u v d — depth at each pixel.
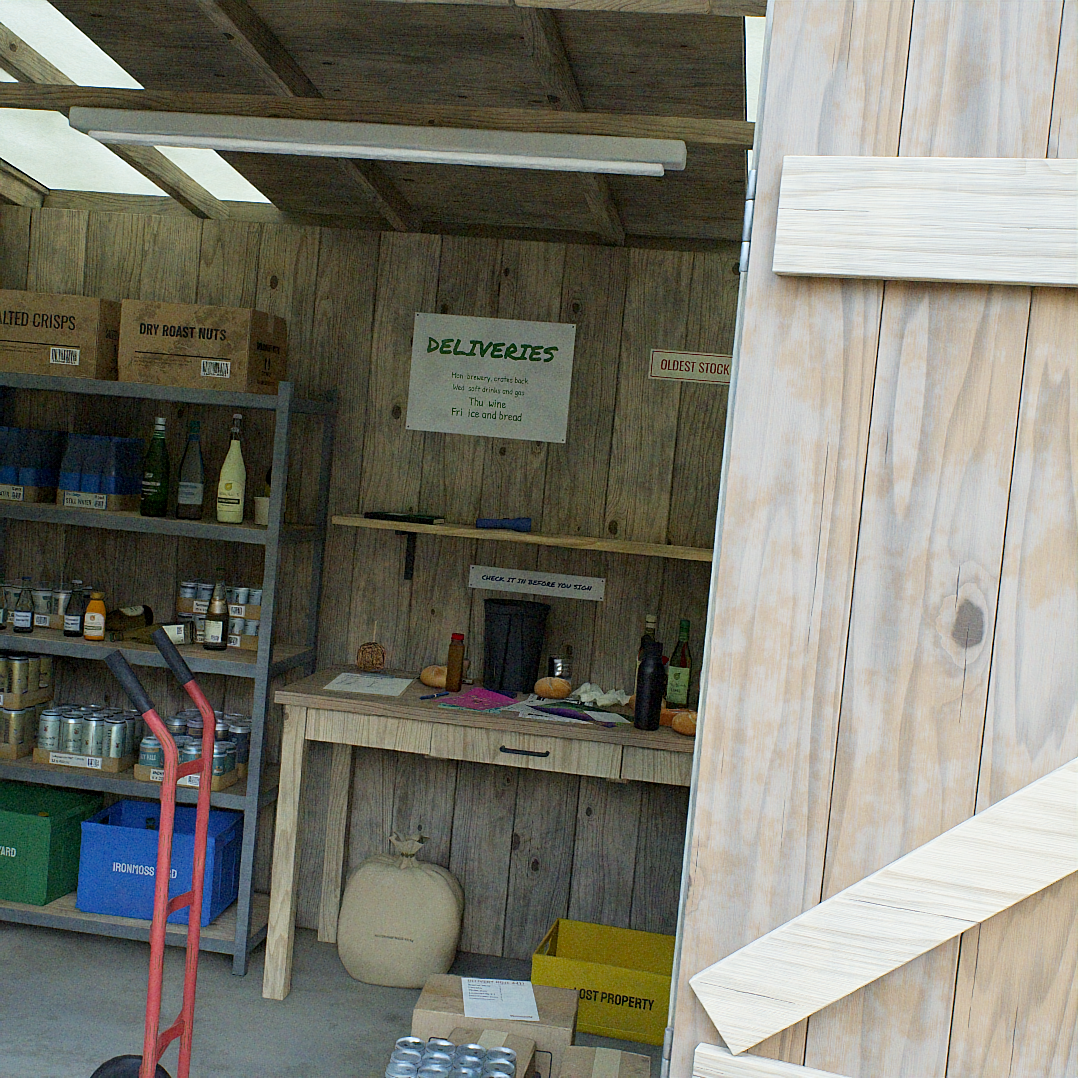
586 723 3.915
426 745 3.971
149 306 4.245
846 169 1.247
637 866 4.482
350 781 4.537
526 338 4.459
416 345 4.515
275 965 4.059
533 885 4.537
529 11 2.784
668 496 4.414
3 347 4.314
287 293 4.575
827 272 1.255
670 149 2.861
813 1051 1.296
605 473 4.442
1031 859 1.208
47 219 4.691
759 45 3.071
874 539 1.266
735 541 1.310
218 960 4.325
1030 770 1.225
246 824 4.186
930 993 1.259
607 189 4.060
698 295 4.372
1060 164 1.186
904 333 1.253
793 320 1.287
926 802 1.256
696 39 3.017
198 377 4.225
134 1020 3.842
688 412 4.393
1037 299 1.214
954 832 1.230
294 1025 3.902
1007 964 1.235
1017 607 1.225
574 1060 2.796
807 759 1.292
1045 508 1.215
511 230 4.634
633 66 3.199
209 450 4.640
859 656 1.273
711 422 4.384
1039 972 1.226
